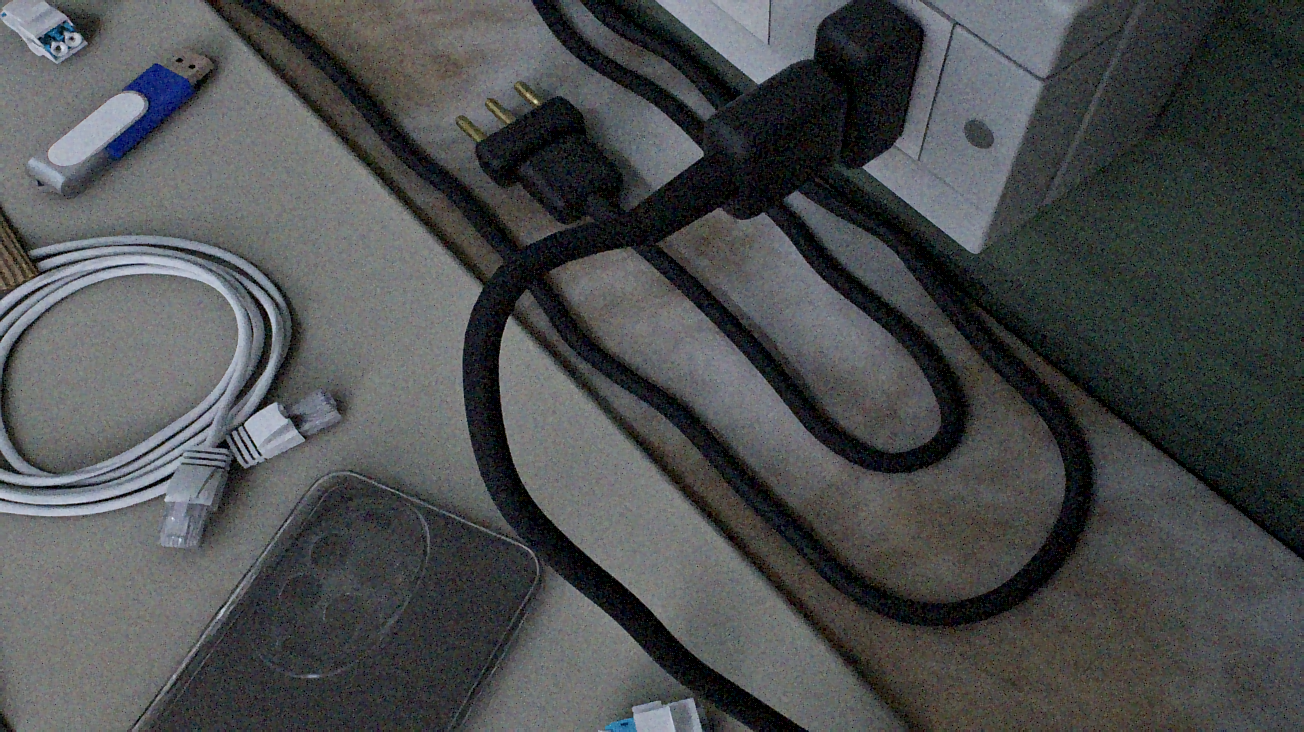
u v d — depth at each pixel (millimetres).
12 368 389
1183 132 275
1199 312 312
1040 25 205
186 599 347
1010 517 351
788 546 351
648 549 345
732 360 382
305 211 413
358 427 370
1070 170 265
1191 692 325
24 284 396
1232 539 344
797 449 366
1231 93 257
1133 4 215
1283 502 340
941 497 355
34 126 438
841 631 338
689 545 345
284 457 367
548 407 369
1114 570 342
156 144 431
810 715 320
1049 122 232
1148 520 348
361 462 364
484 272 405
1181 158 281
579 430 365
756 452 366
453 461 363
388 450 366
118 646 342
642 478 356
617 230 228
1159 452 358
